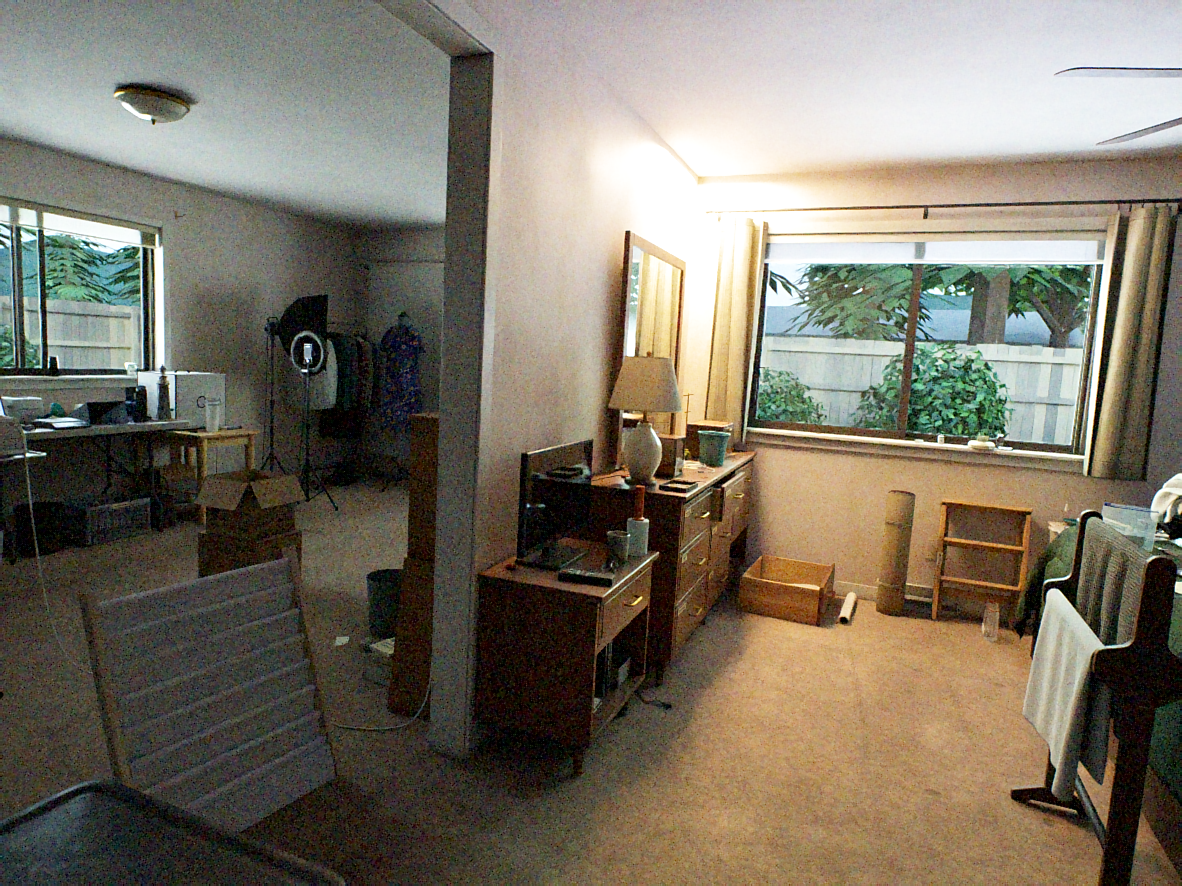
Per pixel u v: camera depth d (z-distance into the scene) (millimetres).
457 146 2176
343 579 4095
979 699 3009
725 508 3377
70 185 4764
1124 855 1695
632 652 2731
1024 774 2456
